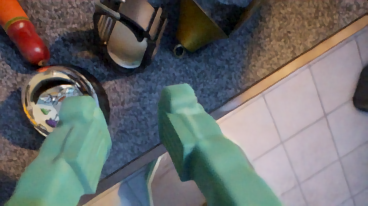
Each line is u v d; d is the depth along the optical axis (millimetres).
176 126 81
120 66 225
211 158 69
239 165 67
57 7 216
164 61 242
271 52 256
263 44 253
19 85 228
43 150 79
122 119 251
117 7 163
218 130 81
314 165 1204
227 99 263
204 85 255
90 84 212
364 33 1065
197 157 73
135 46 219
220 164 67
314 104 1118
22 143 242
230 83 258
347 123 1170
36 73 185
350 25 261
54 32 221
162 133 102
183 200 862
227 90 260
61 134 85
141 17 160
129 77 241
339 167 1230
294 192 1228
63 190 70
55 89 183
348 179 1258
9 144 241
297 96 1095
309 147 1173
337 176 1243
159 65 243
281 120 1114
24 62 224
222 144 73
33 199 62
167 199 851
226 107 264
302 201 1251
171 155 94
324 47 263
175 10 232
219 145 73
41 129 199
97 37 228
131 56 221
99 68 235
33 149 245
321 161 1204
